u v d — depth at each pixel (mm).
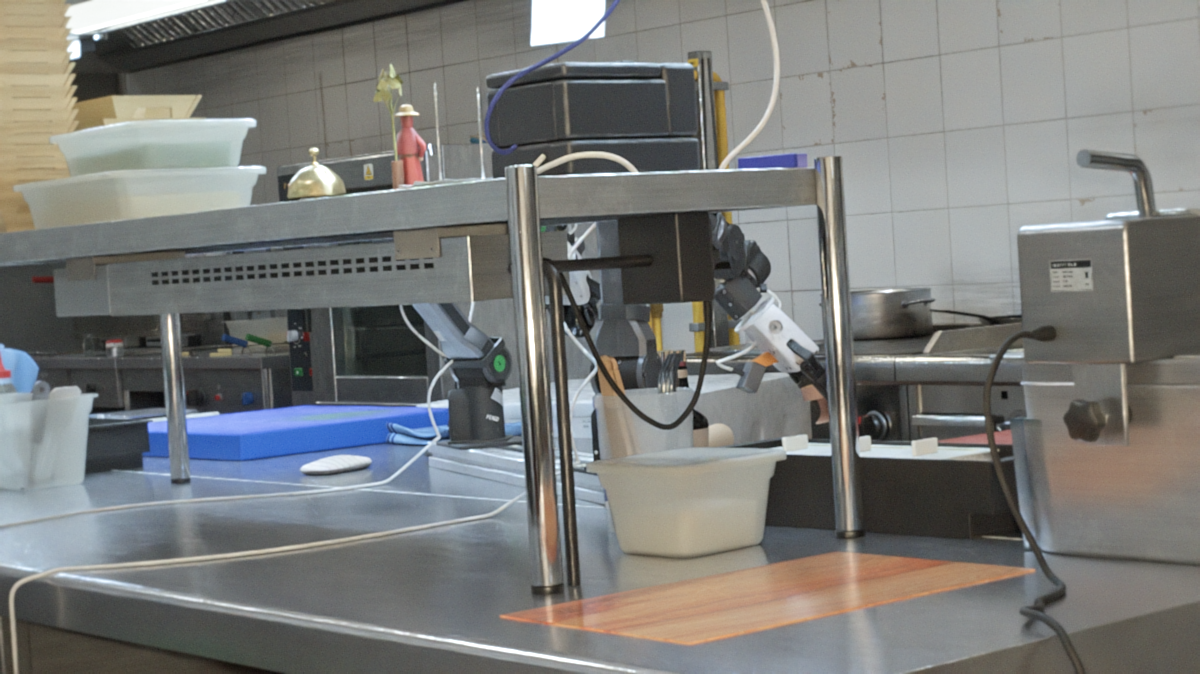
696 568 2331
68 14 3884
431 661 2019
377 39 7968
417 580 2372
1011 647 1788
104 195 3292
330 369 6783
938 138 5966
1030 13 5698
